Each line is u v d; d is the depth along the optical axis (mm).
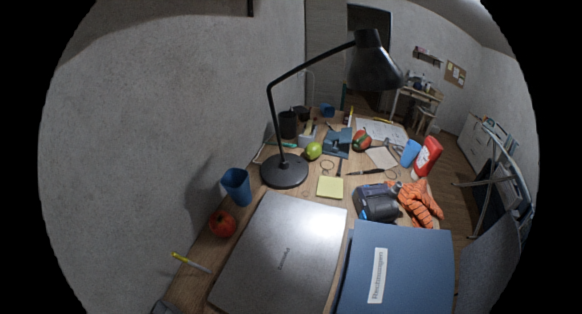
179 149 265
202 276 261
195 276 257
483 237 178
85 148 75
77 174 61
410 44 1577
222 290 227
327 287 235
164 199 241
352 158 553
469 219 824
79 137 61
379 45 190
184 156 281
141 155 182
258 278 255
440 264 183
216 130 362
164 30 136
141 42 110
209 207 386
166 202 246
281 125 612
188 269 267
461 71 1250
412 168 498
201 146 325
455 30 772
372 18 2445
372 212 325
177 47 181
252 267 273
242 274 259
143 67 138
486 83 812
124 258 130
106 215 112
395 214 321
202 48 236
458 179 1276
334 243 308
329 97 1092
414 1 872
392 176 475
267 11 380
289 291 234
